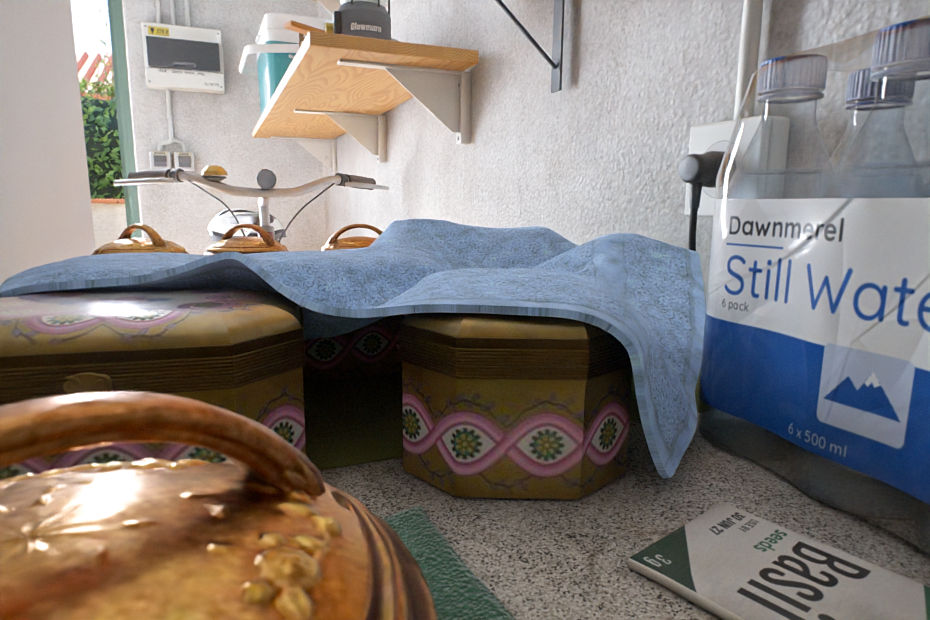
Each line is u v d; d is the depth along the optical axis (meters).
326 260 0.452
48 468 0.237
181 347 0.242
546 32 0.846
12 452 0.068
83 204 1.227
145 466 0.102
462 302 0.273
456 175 1.189
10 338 0.229
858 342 0.254
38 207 0.923
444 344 0.271
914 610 0.199
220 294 0.306
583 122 0.775
